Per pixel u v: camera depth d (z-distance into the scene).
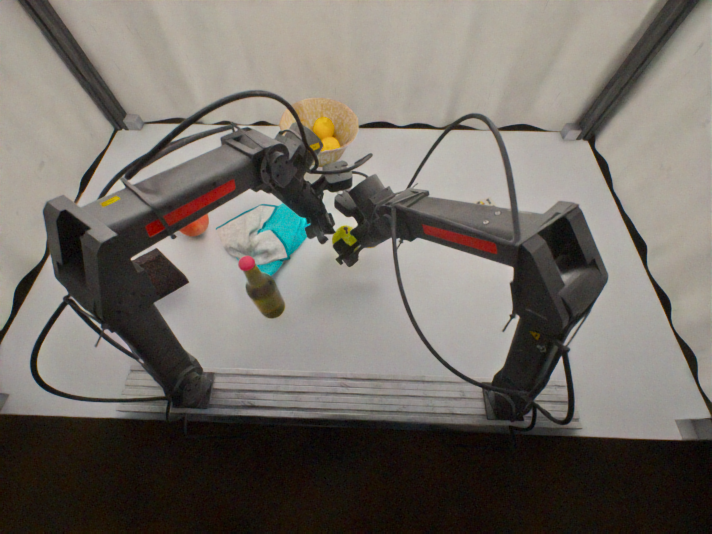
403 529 1.157
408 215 0.474
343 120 0.944
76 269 0.333
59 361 0.709
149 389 0.657
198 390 0.583
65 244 0.339
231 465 1.251
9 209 0.767
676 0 0.712
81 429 1.312
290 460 1.258
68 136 0.908
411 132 1.052
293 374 0.665
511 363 0.478
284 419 0.653
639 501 1.193
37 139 0.823
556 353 0.368
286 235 0.824
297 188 0.531
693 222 0.727
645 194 0.834
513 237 0.315
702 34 0.707
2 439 1.296
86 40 0.859
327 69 0.917
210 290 0.788
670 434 0.638
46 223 0.313
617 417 0.653
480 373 0.694
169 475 1.236
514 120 1.052
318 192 0.571
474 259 0.827
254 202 0.917
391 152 1.009
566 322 0.328
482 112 1.009
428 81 0.950
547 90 0.963
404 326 0.744
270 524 1.165
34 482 1.227
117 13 0.822
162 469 1.246
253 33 0.833
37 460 1.261
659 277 0.786
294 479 1.229
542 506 1.187
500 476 1.231
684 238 0.735
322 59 0.897
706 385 0.669
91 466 1.251
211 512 1.182
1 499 1.203
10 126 0.750
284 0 0.783
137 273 0.334
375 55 0.886
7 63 0.748
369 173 0.968
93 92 0.944
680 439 0.634
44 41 0.823
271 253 0.808
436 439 1.291
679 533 1.149
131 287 0.336
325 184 0.560
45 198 0.845
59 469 1.247
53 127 0.864
